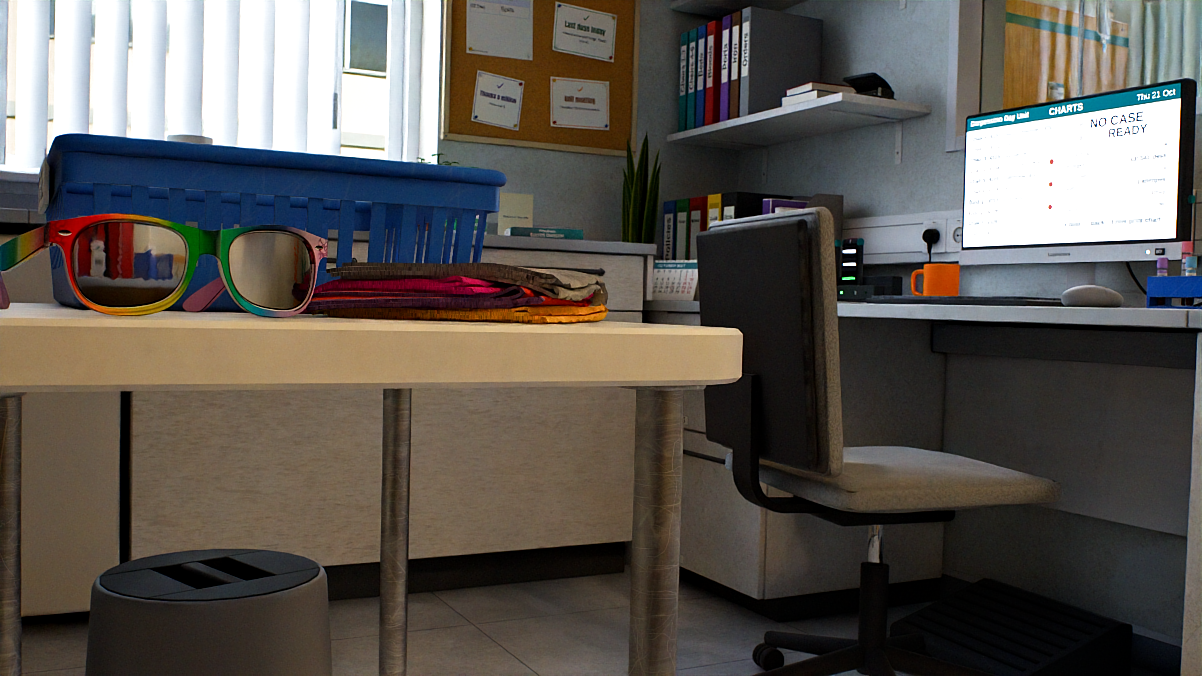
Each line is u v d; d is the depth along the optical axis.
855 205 3.114
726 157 3.614
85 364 0.444
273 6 2.951
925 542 2.751
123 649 1.179
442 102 3.151
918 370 2.716
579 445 2.853
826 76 3.233
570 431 2.839
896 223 2.898
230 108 2.924
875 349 2.649
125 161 0.686
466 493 2.715
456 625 2.465
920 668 1.961
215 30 2.946
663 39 3.487
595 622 2.519
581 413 2.851
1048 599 2.376
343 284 0.645
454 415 2.692
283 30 3.032
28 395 2.267
